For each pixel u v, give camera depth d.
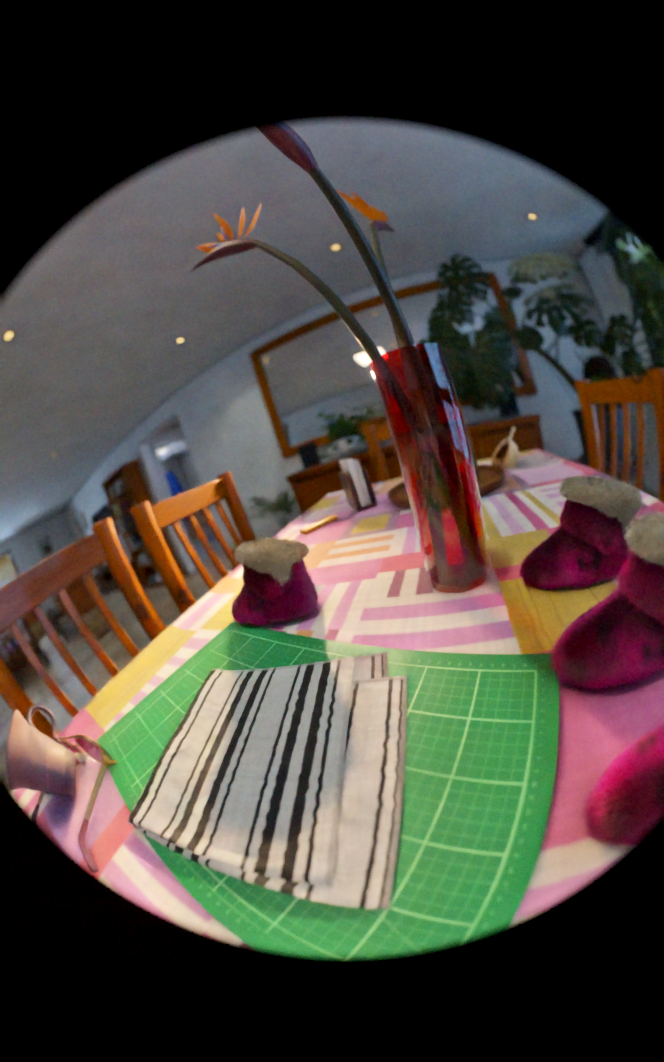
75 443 2.227
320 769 0.160
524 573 0.290
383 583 0.413
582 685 0.147
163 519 0.697
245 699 0.250
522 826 0.077
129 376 1.742
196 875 0.071
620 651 0.121
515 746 0.132
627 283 0.549
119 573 0.528
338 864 0.087
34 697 1.341
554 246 0.938
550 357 1.331
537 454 0.873
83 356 1.068
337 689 0.237
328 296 0.252
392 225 0.968
